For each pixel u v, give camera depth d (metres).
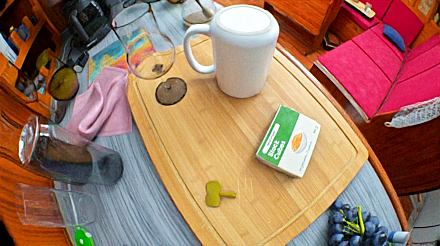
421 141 0.396
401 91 0.647
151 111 0.255
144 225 0.199
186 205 0.196
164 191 0.223
